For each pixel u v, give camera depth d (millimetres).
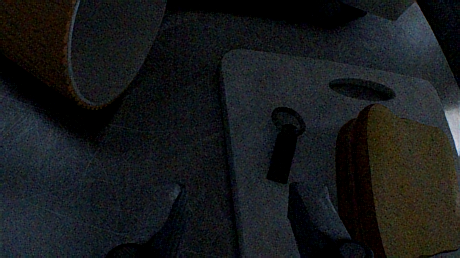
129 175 158
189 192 166
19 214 128
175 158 171
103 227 142
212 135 185
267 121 190
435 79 317
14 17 96
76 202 142
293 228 95
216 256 157
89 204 144
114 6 177
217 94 198
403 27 338
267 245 158
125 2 176
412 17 365
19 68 156
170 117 180
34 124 149
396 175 166
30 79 157
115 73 173
